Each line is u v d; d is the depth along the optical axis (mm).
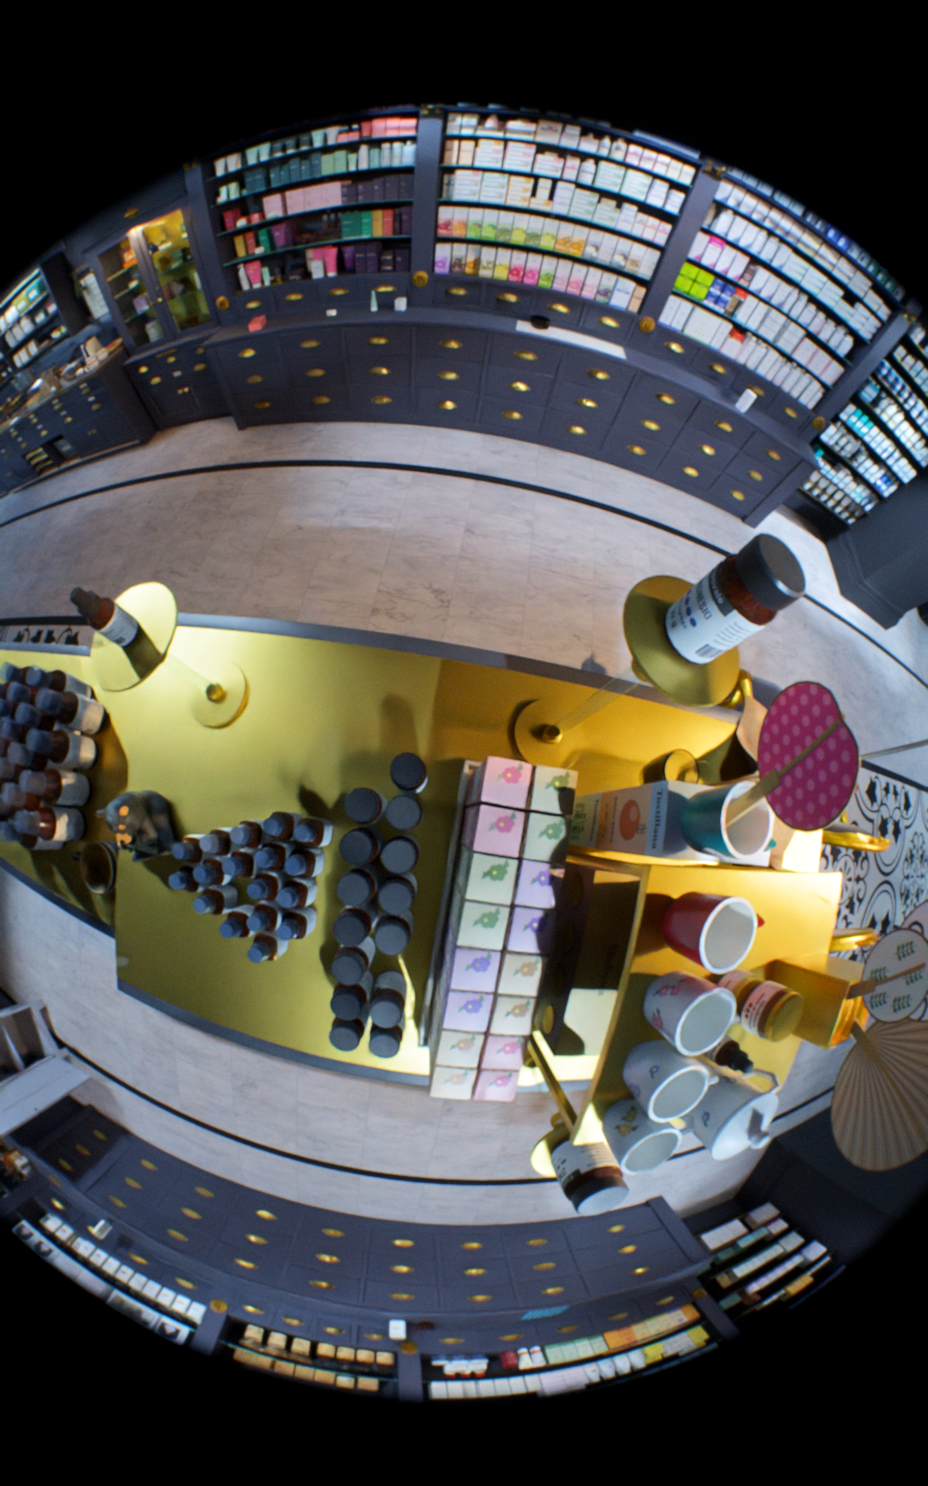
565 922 452
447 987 361
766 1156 1233
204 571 1684
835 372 689
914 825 1767
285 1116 1289
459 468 1868
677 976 233
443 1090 321
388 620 1690
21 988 1197
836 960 224
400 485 1824
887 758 1820
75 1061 1167
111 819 369
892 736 1858
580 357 1256
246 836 429
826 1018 176
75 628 1592
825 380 791
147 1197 673
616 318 1065
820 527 2097
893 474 1115
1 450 1093
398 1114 1339
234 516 1746
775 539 138
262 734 525
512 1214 1218
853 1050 150
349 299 1116
